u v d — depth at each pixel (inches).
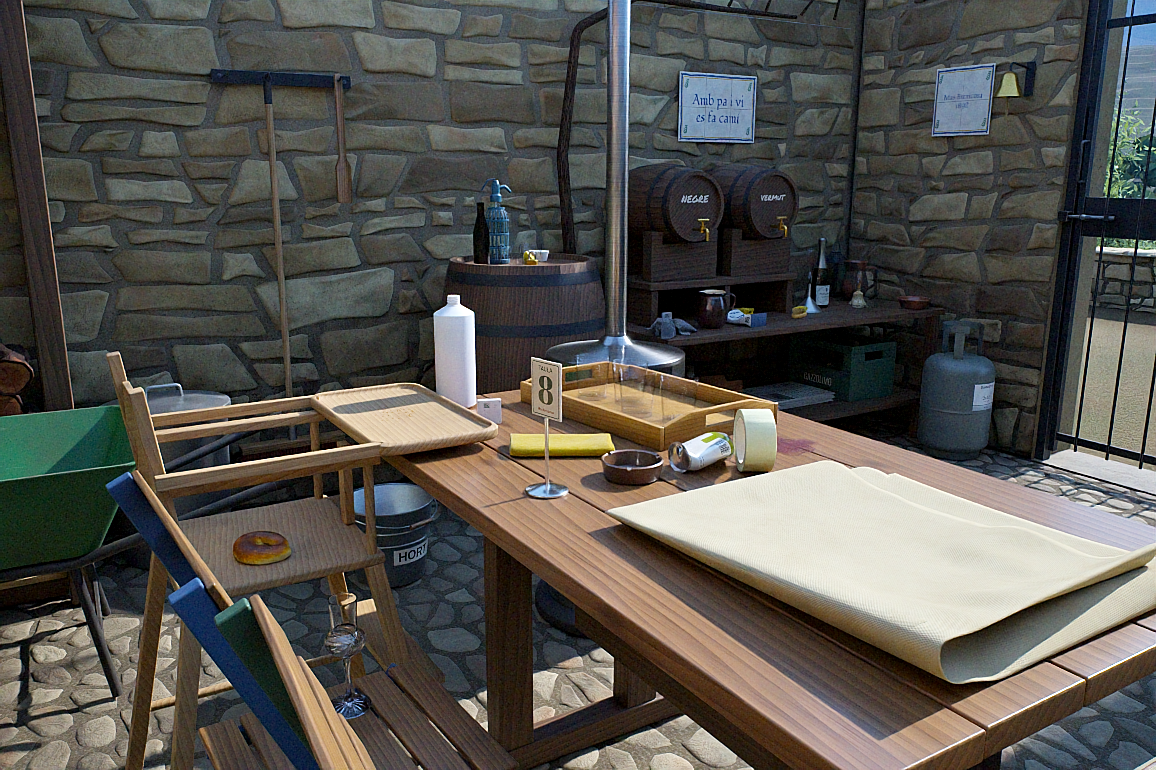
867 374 168.82
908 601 37.77
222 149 125.28
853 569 42.69
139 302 123.63
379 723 52.42
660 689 66.79
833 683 35.79
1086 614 39.70
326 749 25.57
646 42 156.52
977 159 162.99
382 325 142.33
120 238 121.30
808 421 73.15
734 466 61.96
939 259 172.23
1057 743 81.43
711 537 45.90
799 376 177.50
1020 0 152.92
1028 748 80.51
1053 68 149.62
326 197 133.99
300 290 134.29
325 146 132.40
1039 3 150.31
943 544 47.97
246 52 124.56
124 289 122.41
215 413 70.48
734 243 154.42
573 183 154.50
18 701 87.50
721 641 38.97
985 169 162.07
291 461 58.54
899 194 178.82
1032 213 155.75
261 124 127.61
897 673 36.48
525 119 147.66
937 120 168.59
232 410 71.10
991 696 34.89
